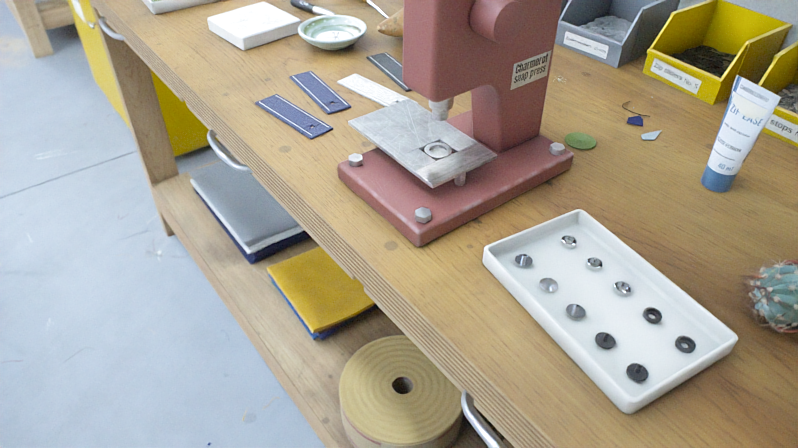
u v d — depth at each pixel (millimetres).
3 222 1904
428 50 460
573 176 593
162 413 1382
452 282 480
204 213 1616
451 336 438
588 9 853
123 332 1565
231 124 665
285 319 1333
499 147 583
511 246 503
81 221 1911
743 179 592
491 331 442
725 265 497
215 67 774
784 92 708
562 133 655
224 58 795
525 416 389
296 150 625
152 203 1985
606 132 658
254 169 652
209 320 1600
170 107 2028
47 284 1695
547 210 552
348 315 1278
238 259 1480
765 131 660
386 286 488
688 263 499
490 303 463
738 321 450
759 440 374
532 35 517
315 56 801
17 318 1596
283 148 628
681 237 524
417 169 532
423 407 1063
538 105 581
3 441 1318
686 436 376
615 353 423
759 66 730
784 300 415
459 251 508
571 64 789
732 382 407
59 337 1549
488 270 491
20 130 2338
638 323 444
